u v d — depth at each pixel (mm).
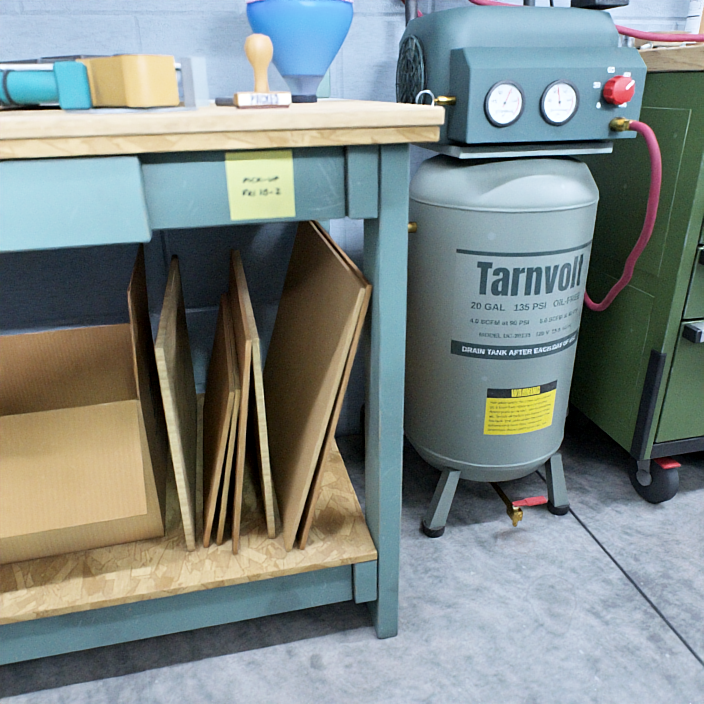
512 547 1242
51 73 631
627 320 1245
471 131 911
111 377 1210
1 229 633
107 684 966
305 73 846
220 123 629
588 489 1415
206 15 1183
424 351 1171
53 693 952
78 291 1334
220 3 1178
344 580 977
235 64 1227
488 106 895
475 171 1007
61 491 841
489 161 1022
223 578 909
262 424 897
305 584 962
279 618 1084
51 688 960
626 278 1014
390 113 664
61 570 927
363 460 1538
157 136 624
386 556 964
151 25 1166
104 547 972
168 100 638
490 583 1153
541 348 1096
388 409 853
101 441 866
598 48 937
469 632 1050
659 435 1242
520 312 1057
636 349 1227
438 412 1190
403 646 1026
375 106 719
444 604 1108
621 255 1242
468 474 1226
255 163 690
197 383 1486
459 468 1216
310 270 1115
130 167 637
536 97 913
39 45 1138
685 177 1052
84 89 634
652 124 1115
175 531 1006
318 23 792
